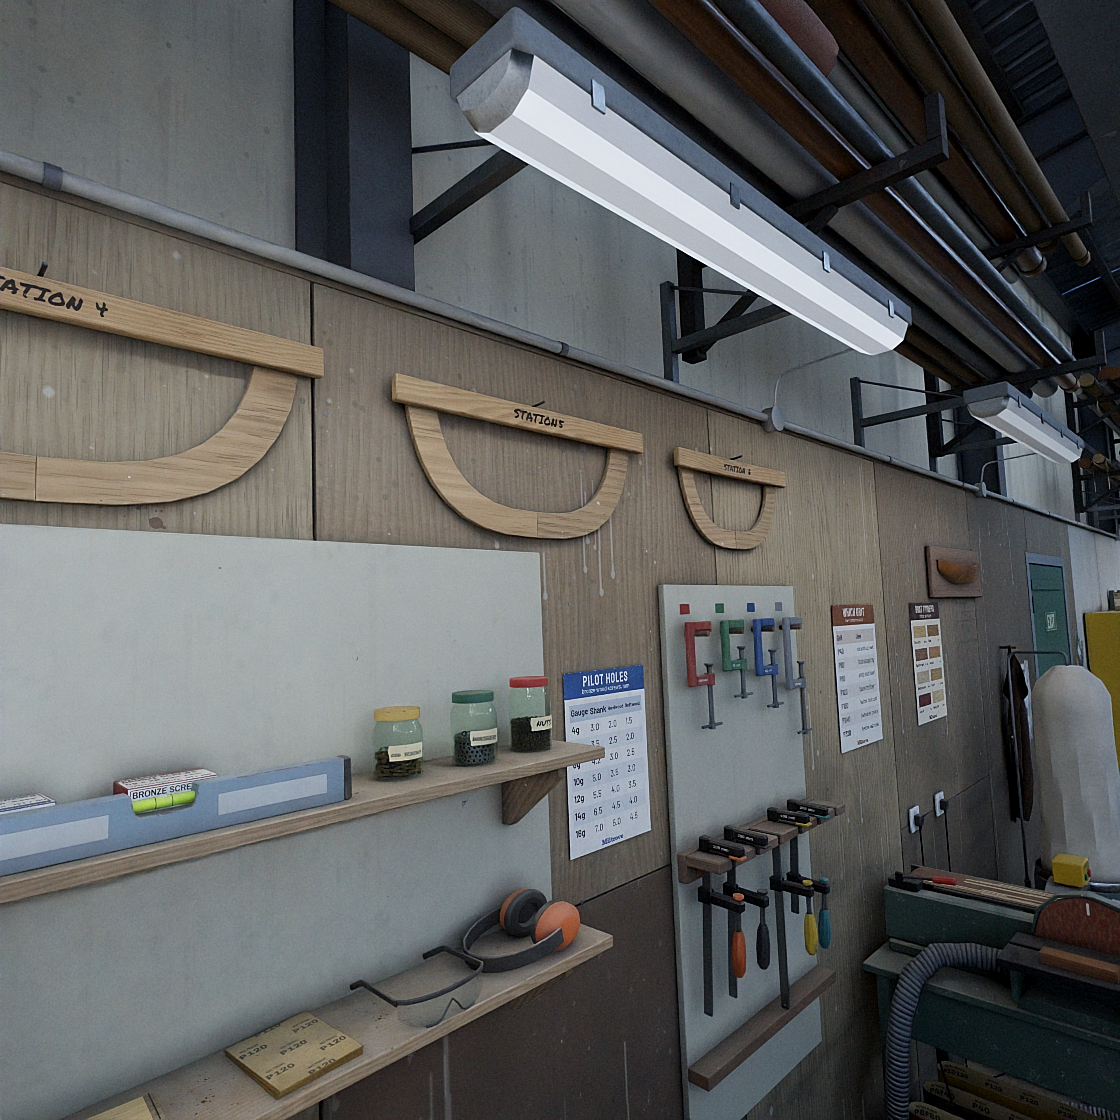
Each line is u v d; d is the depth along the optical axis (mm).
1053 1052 1868
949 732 3078
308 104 1413
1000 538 3904
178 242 1012
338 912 1074
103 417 928
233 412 1046
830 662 2338
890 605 2733
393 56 1320
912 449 3733
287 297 1120
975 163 2711
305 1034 957
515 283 1795
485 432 1383
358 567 1144
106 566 899
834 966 2186
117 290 952
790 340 2840
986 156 2595
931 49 2113
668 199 1075
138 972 887
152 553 937
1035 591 4368
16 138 1086
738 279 1337
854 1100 2205
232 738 988
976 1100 2225
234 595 1005
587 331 1985
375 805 944
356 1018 1007
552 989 1385
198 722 959
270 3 1392
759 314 1764
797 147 1629
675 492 1807
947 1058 2437
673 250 2319
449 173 1676
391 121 1304
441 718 1231
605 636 1577
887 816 2553
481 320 1364
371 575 1159
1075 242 3251
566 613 1497
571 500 1536
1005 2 3453
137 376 961
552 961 1153
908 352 2880
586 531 1536
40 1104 809
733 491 2003
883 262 2106
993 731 3523
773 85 1399
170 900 918
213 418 1026
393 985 1096
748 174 1685
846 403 3166
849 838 2329
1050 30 828
